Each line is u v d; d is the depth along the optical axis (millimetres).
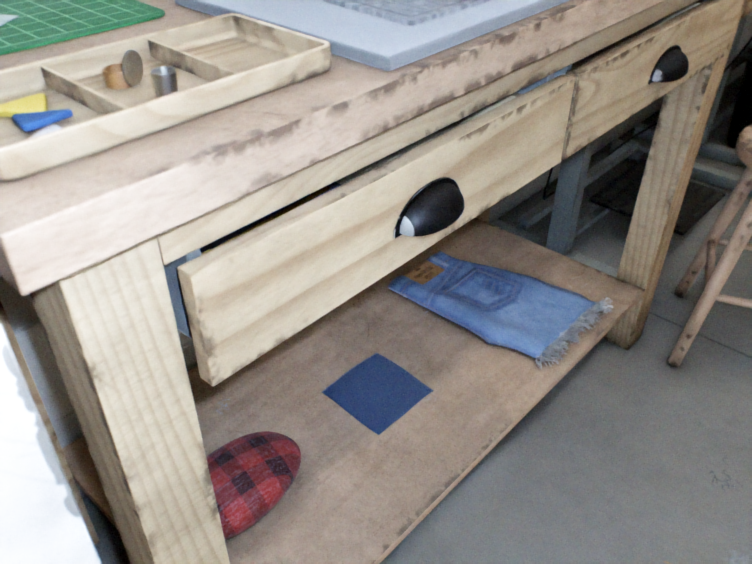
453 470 1118
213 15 682
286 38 577
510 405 1233
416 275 1531
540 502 1280
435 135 870
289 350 1352
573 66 1073
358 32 601
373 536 1021
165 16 682
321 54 540
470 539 1218
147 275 475
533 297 1467
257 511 986
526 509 1268
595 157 2436
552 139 820
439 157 654
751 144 1363
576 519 1251
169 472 577
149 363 510
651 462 1355
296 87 528
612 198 1977
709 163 2393
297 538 1019
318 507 1062
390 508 1060
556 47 712
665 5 952
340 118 512
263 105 499
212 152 438
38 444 342
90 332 460
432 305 1442
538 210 2003
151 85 520
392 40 583
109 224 402
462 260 1587
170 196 426
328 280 602
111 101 456
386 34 596
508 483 1314
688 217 1890
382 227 631
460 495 1292
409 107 569
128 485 548
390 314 1442
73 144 419
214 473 1008
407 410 1222
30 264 376
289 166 492
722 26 1110
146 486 562
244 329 546
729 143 2492
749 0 1272
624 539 1219
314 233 562
